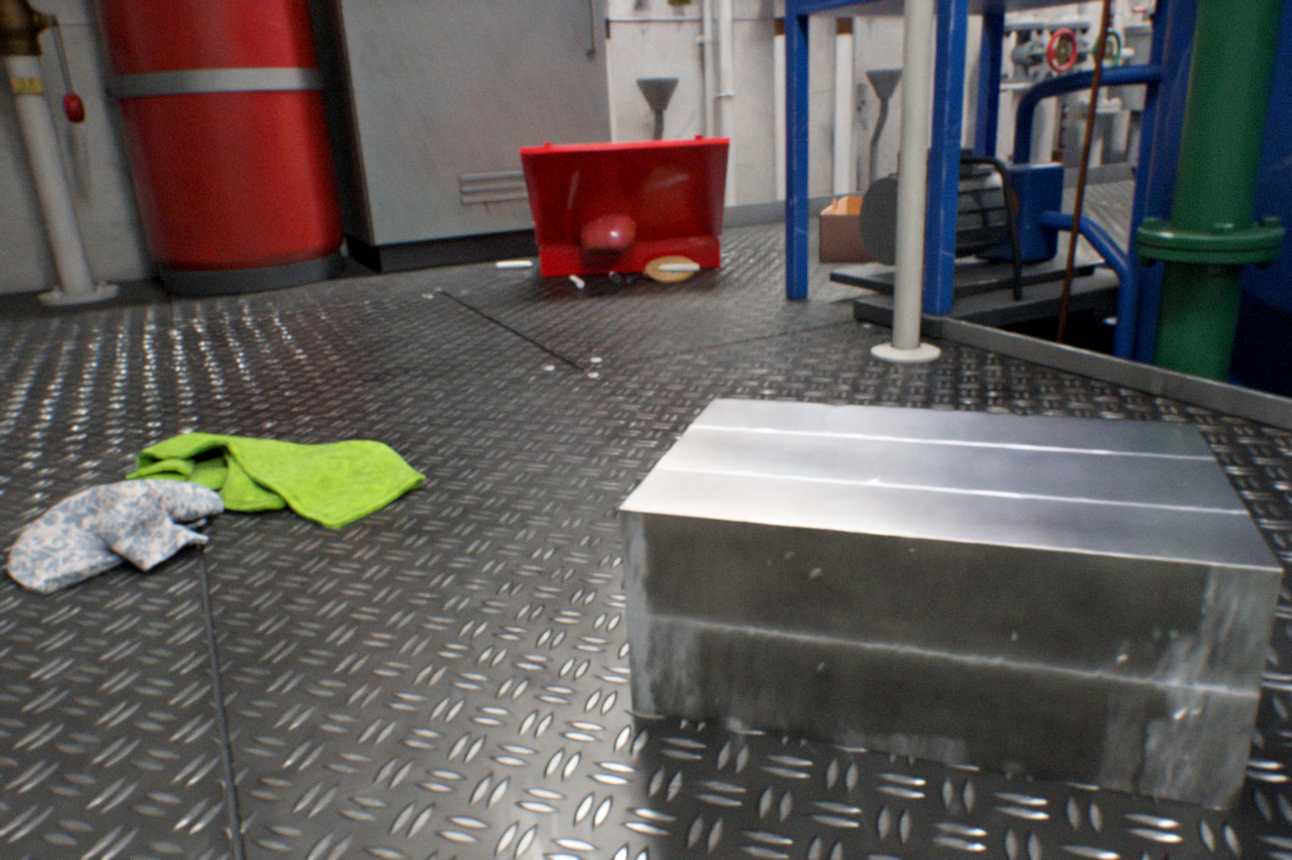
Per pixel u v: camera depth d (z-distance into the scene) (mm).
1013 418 614
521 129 2174
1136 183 1483
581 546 762
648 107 2724
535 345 1421
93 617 691
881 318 1425
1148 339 1466
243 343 1533
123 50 1836
